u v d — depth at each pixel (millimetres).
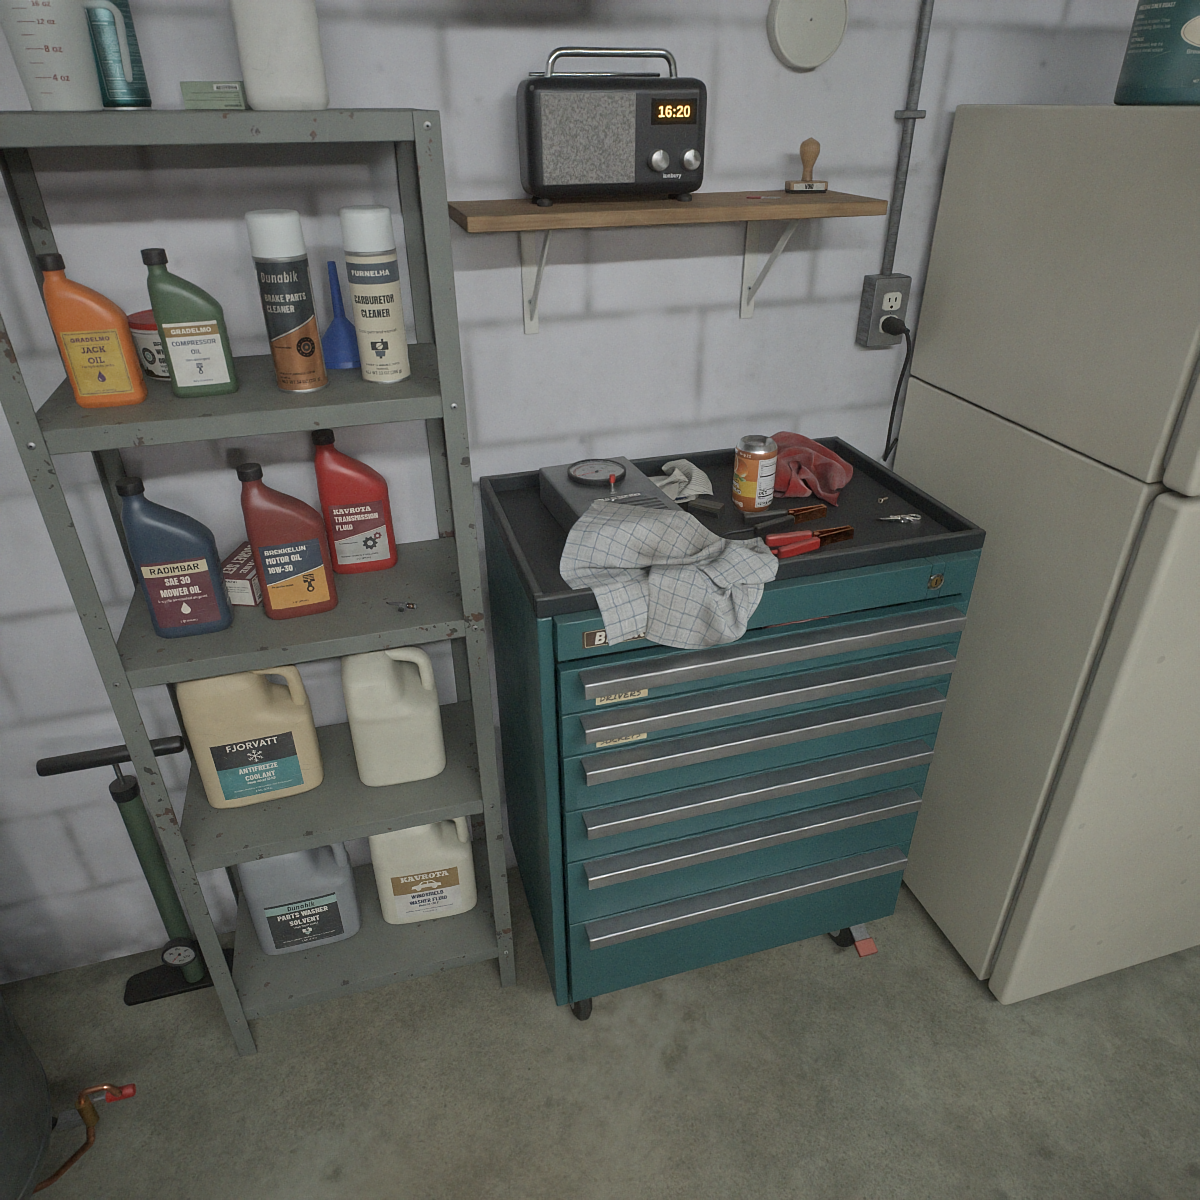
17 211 1109
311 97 1017
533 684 1219
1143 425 1149
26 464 1008
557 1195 1393
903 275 1517
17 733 1482
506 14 1184
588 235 1357
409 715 1421
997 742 1529
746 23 1276
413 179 1241
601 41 1233
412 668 1520
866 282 1520
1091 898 1525
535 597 1104
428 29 1167
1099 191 1161
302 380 1115
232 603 1320
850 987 1716
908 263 1540
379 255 1081
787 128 1366
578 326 1422
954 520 1313
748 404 1584
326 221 1242
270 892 1551
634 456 1568
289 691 1450
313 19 989
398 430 1419
